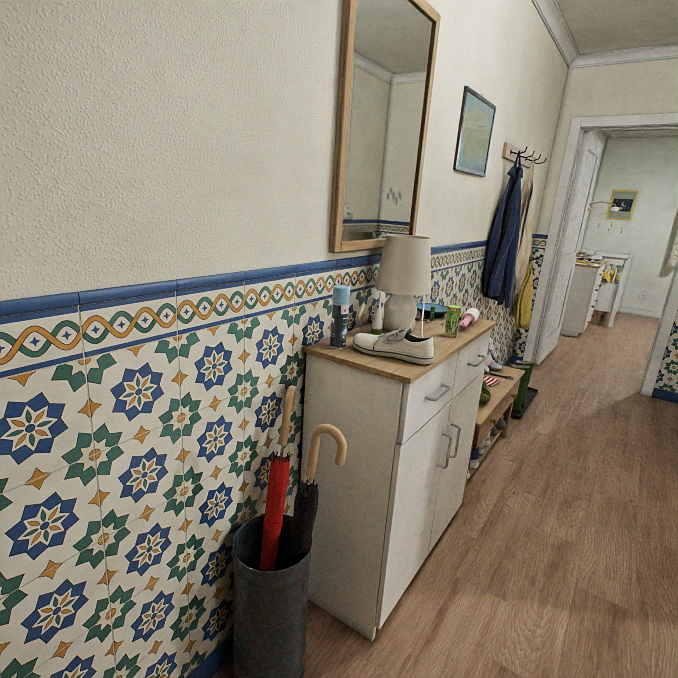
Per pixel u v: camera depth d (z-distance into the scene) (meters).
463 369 1.624
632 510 2.249
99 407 0.867
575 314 5.243
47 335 0.760
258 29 0.986
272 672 1.241
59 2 0.676
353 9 1.198
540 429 3.009
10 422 0.743
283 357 1.313
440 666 1.426
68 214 0.747
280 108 1.090
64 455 0.831
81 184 0.754
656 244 6.456
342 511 1.438
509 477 2.447
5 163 0.663
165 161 0.870
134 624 1.063
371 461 1.329
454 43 1.794
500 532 2.027
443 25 1.685
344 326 1.357
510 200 2.713
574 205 3.876
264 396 1.279
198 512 1.159
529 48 2.610
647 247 6.520
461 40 1.841
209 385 1.093
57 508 0.842
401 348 1.301
